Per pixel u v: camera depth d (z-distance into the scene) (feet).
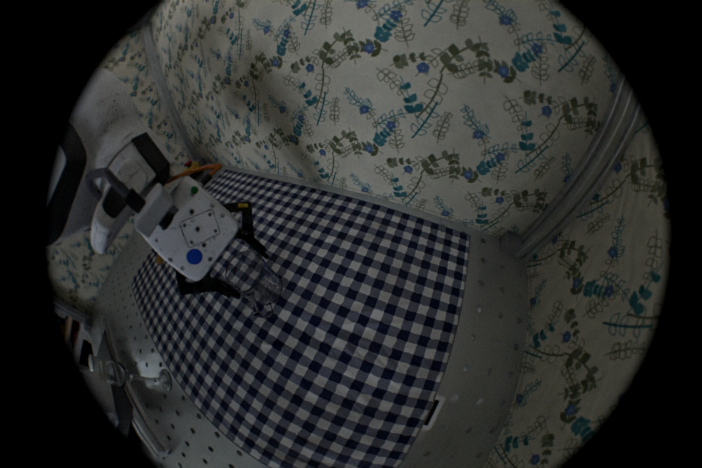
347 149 1.095
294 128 1.093
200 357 0.635
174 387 0.458
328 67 0.670
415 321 0.812
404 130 0.845
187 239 0.462
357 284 0.945
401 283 0.939
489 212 0.983
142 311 0.714
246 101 0.987
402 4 0.297
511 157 0.660
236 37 0.514
